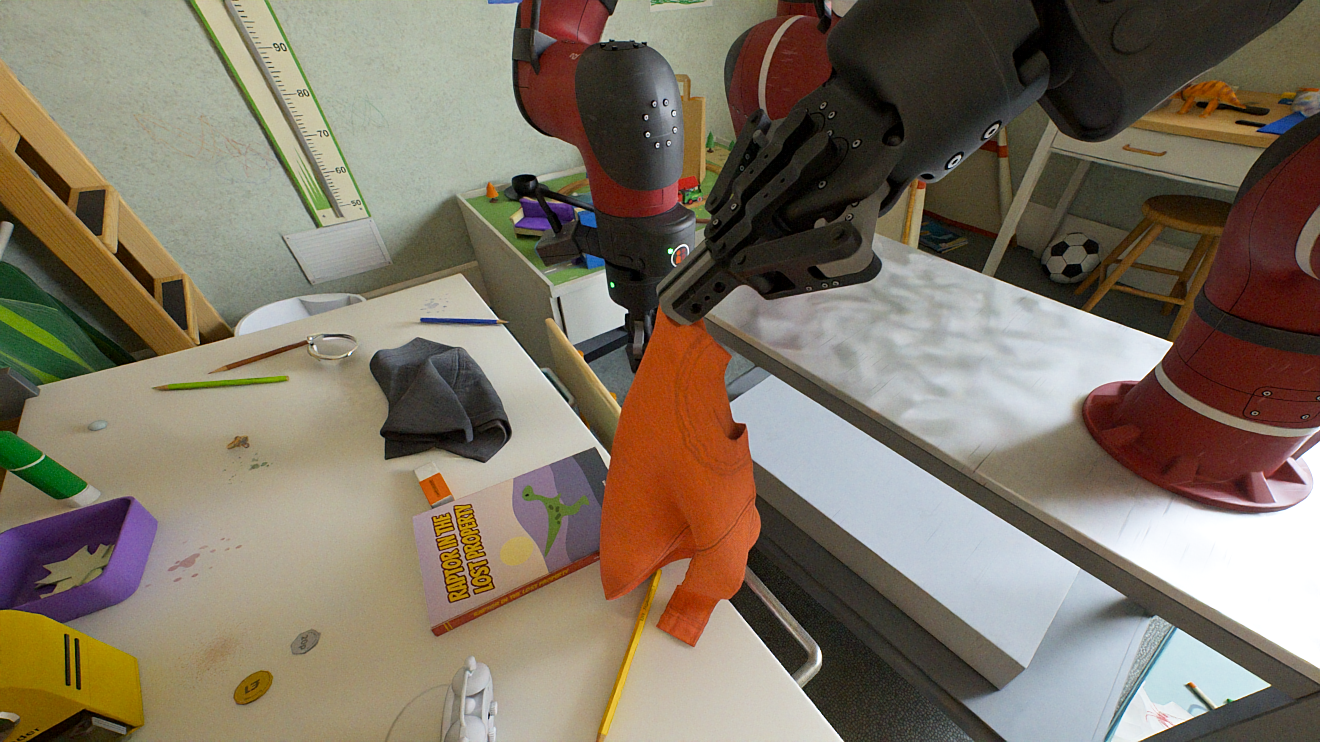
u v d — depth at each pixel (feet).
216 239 5.001
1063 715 2.816
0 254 2.842
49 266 4.537
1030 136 7.873
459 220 6.202
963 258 8.189
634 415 1.001
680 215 1.566
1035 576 3.042
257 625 1.491
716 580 1.287
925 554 3.136
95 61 4.118
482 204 5.882
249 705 1.347
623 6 6.033
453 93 5.477
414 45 5.086
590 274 4.738
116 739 1.294
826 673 3.613
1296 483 1.939
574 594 1.561
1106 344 2.614
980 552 3.151
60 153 3.871
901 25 0.575
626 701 1.348
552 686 1.373
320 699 1.353
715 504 1.107
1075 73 0.620
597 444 2.011
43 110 3.747
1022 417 2.217
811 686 3.551
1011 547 3.180
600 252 1.727
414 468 1.912
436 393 2.060
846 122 0.689
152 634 1.481
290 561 1.635
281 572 1.608
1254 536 1.807
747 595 4.027
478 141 5.864
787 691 1.370
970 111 0.600
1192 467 1.923
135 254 4.333
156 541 1.690
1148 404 2.016
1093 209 7.619
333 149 5.107
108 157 4.387
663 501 1.222
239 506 1.785
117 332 4.979
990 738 2.764
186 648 1.451
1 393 2.119
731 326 2.706
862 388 2.343
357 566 1.622
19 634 1.179
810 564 3.441
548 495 1.765
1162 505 1.891
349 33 4.781
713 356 0.922
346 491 1.833
